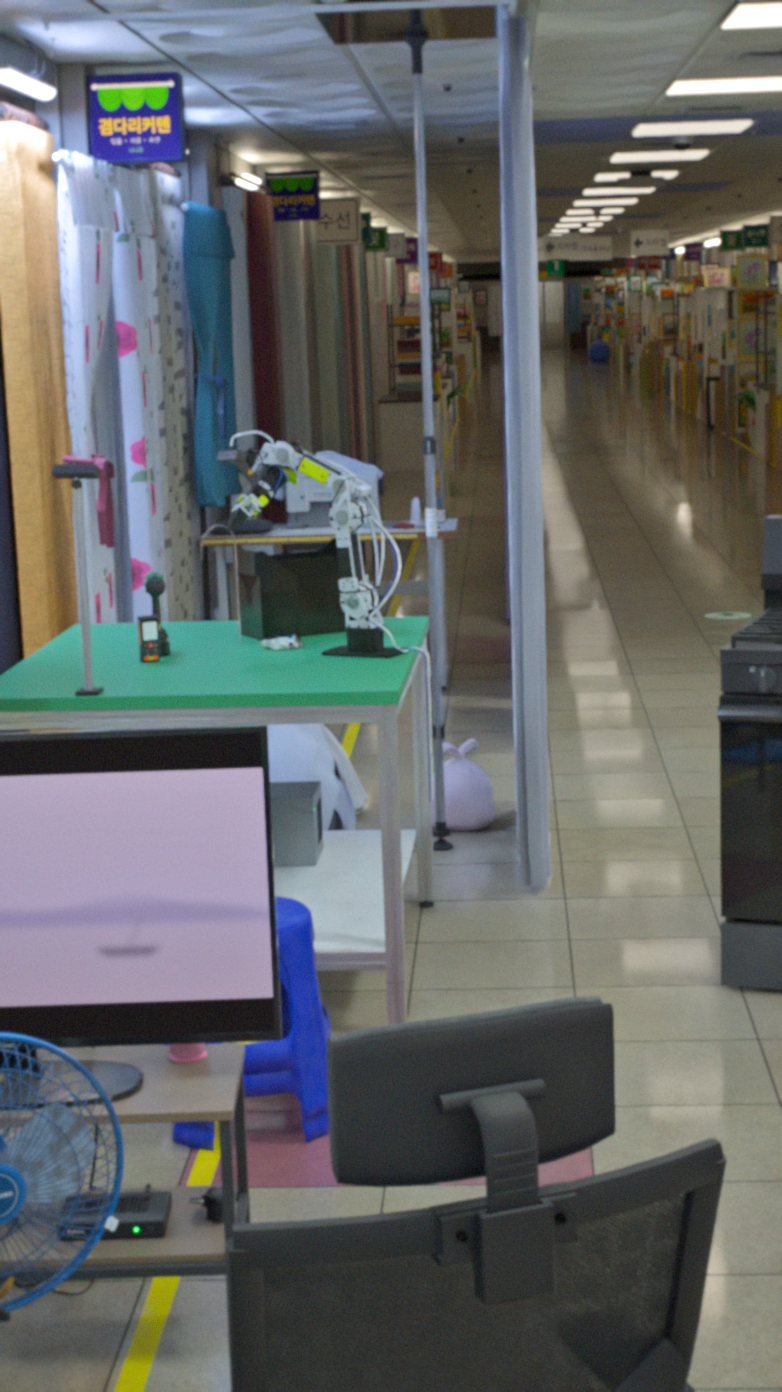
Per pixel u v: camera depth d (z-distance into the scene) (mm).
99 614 7098
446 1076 1974
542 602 6767
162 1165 4768
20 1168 3146
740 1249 4253
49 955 3771
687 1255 2124
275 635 6140
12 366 6843
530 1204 1958
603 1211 2017
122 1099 3766
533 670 6688
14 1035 3084
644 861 7151
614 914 6558
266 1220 4464
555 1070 2016
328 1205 4527
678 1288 2139
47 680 5690
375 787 8368
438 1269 2008
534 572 6641
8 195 6771
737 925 5760
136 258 7896
